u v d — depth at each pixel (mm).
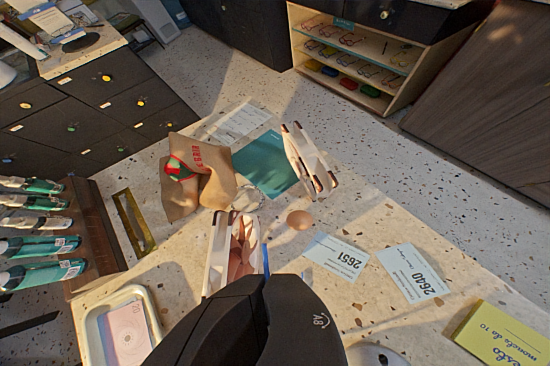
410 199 1155
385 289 280
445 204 1110
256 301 98
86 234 349
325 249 316
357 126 1457
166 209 400
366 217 329
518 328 234
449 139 1074
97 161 1446
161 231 384
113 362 292
